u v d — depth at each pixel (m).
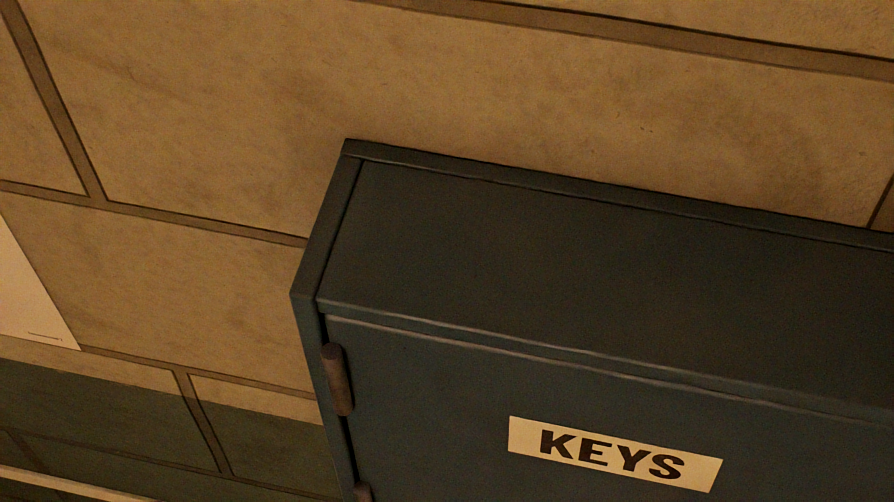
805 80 0.461
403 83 0.519
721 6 0.439
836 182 0.506
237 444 0.937
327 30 0.501
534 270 0.518
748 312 0.504
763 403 0.497
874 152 0.485
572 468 0.597
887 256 0.518
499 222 0.532
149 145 0.607
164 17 0.519
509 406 0.555
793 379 0.486
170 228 0.674
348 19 0.493
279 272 0.687
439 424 0.590
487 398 0.553
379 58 0.509
